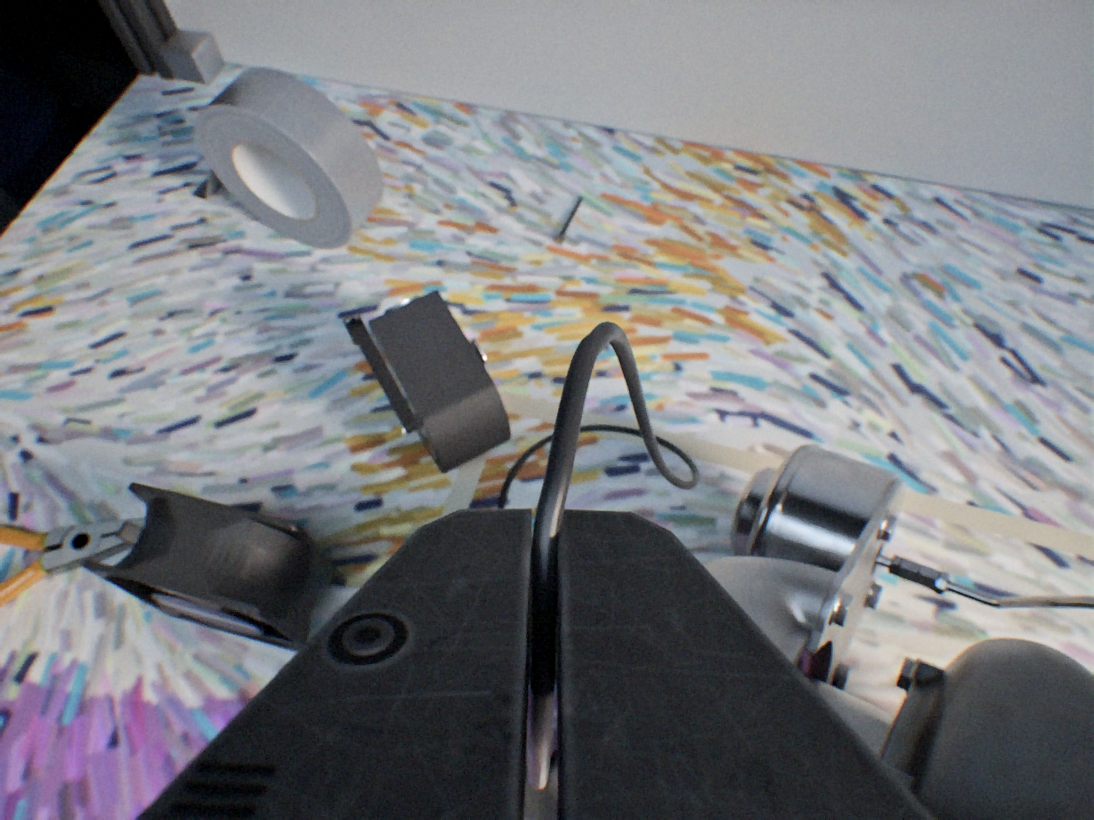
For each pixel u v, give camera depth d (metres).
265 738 0.069
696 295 0.461
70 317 0.469
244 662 0.360
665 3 0.450
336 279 0.477
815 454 0.312
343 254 0.487
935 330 0.442
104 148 0.546
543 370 0.437
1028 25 0.403
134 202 0.517
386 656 0.079
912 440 0.407
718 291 0.462
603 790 0.065
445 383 0.358
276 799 0.064
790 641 0.230
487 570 0.093
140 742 0.343
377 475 0.407
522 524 0.103
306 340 0.454
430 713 0.072
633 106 0.517
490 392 0.358
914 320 0.447
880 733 0.225
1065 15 0.394
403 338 0.367
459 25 0.503
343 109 0.559
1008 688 0.202
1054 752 0.184
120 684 0.356
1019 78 0.428
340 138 0.420
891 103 0.462
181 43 0.562
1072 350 0.432
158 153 0.541
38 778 0.337
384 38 0.529
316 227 0.468
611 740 0.070
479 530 0.102
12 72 1.384
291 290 0.474
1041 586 0.365
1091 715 0.195
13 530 0.388
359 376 0.439
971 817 0.176
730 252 0.478
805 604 0.240
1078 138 0.447
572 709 0.073
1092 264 0.463
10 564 0.388
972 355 0.433
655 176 0.514
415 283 0.473
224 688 0.354
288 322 0.461
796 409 0.419
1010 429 0.408
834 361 0.434
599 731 0.070
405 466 0.409
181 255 0.491
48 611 0.375
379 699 0.074
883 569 0.372
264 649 0.362
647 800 0.064
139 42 0.565
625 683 0.076
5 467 0.417
